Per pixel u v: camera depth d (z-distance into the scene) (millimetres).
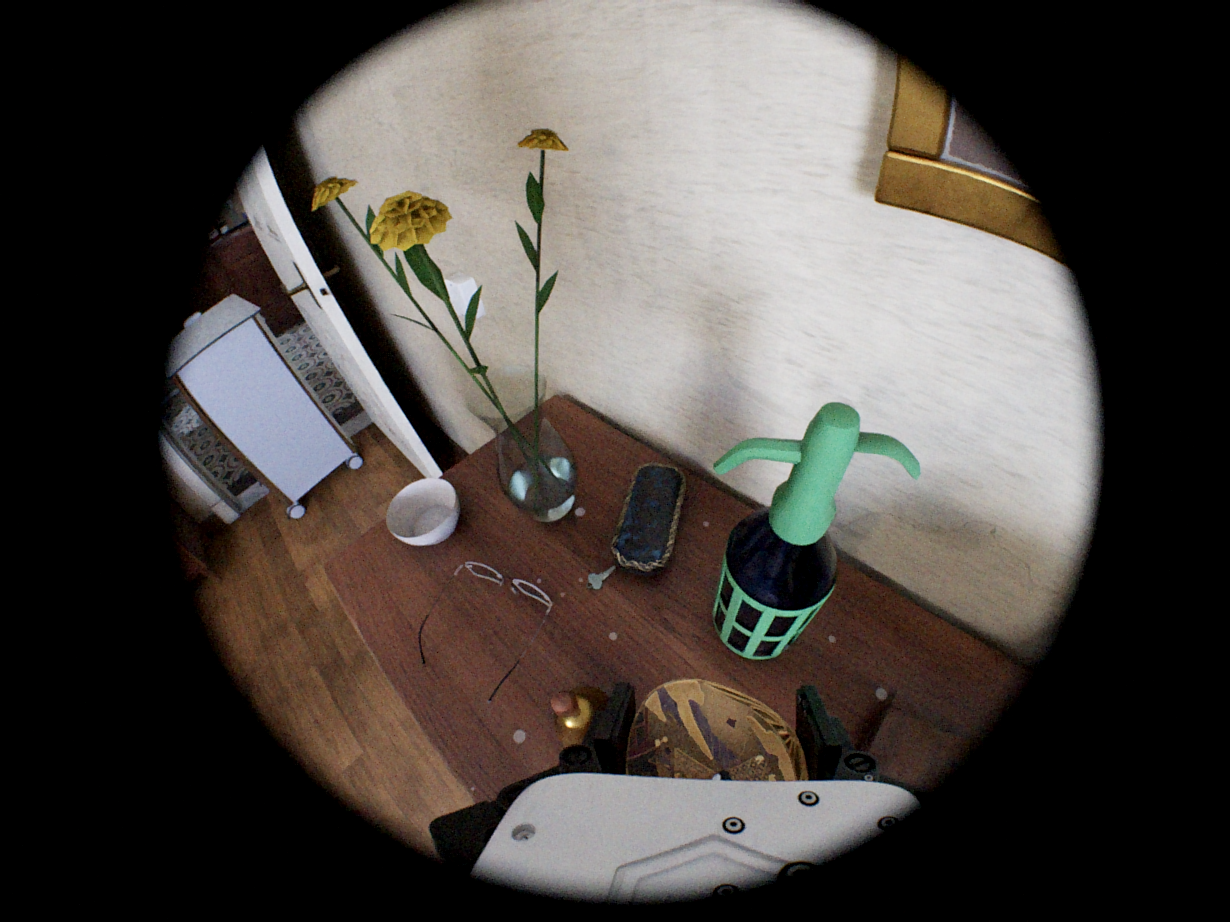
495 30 373
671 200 382
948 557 405
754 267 368
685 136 331
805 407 425
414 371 1582
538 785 92
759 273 368
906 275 284
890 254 283
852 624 442
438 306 972
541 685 426
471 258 716
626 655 443
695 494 584
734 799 84
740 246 364
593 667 436
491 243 641
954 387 307
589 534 552
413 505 583
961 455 334
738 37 253
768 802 82
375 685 1241
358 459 1918
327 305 1056
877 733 334
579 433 687
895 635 427
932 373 313
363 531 1676
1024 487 306
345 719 1162
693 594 485
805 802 80
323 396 2384
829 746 114
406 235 201
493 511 591
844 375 372
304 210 1373
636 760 139
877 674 402
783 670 417
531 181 324
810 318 361
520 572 521
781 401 442
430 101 518
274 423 1525
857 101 235
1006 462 308
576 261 530
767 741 137
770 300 378
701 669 426
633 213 421
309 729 1130
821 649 428
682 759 139
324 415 1698
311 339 2923
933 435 343
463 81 453
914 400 338
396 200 196
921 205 232
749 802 82
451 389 1350
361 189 874
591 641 456
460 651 456
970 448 325
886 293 303
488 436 1388
